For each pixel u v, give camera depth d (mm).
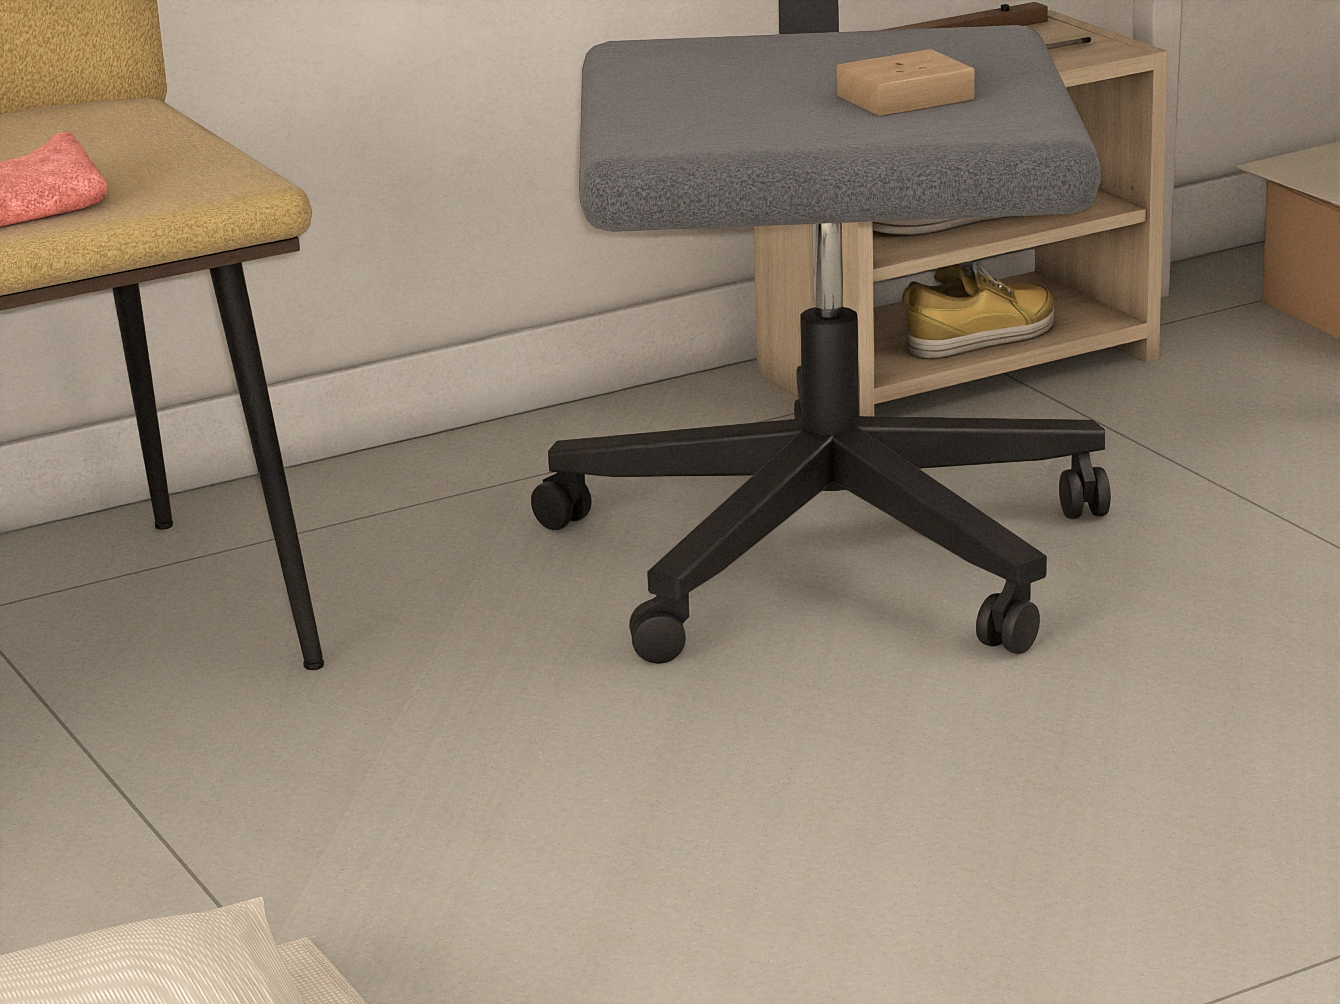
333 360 3442
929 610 3061
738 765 2786
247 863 2657
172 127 3000
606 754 2813
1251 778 2731
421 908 2580
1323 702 2856
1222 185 3953
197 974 2242
